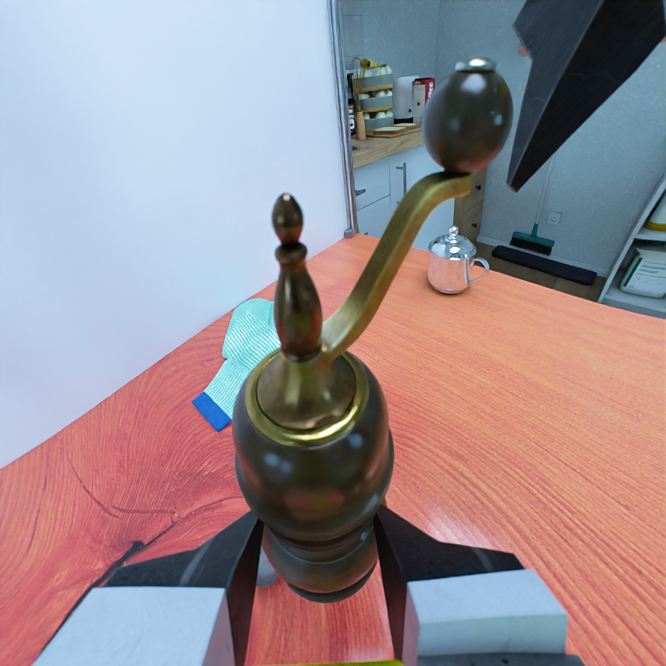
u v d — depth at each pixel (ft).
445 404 1.344
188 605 0.234
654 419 1.126
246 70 1.606
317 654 0.777
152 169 1.451
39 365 1.356
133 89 1.277
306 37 1.792
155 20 1.258
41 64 1.083
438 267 1.812
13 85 1.056
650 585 0.799
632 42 0.340
